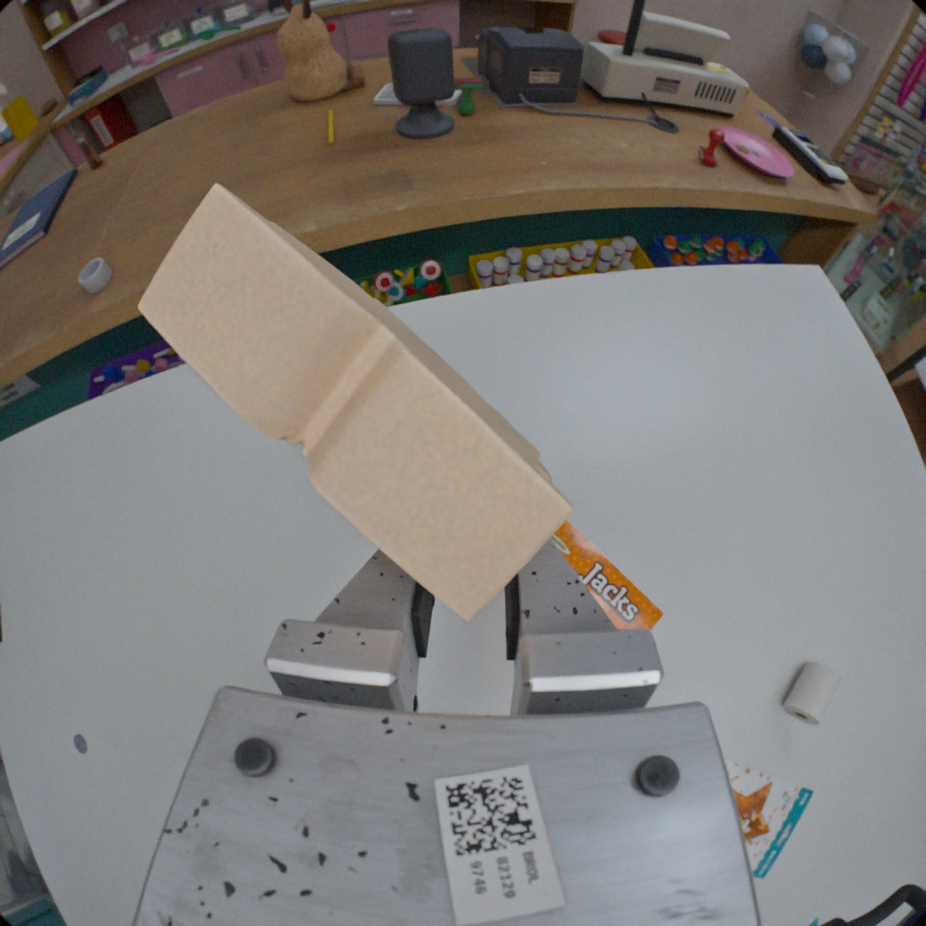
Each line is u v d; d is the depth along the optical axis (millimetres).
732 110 601
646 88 563
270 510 441
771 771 335
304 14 421
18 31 501
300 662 65
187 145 572
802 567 416
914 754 306
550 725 54
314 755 50
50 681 356
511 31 475
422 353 100
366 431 73
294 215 472
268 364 71
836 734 340
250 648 391
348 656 67
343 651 68
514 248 744
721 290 554
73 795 303
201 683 375
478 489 74
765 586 411
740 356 513
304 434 82
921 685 344
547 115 566
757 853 294
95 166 583
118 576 410
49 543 419
